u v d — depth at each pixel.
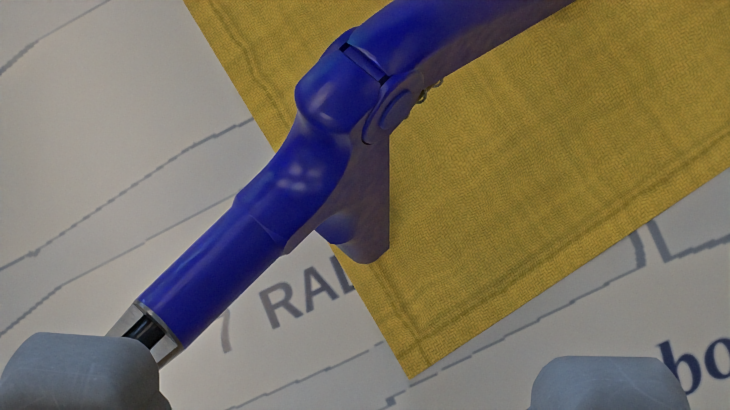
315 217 0.362
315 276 0.431
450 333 0.416
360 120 0.345
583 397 0.167
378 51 0.348
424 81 0.360
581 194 0.408
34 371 0.167
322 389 0.428
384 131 0.358
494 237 0.415
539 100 0.413
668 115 0.402
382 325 0.423
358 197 0.375
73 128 0.458
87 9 0.460
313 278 0.431
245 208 0.357
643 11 0.406
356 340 0.426
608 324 0.404
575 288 0.408
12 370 0.168
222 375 0.438
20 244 0.461
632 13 0.407
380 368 0.423
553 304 0.409
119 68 0.455
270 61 0.438
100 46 0.458
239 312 0.437
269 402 0.433
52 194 0.459
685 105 0.401
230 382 0.437
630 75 0.406
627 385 0.169
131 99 0.453
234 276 0.353
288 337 0.432
